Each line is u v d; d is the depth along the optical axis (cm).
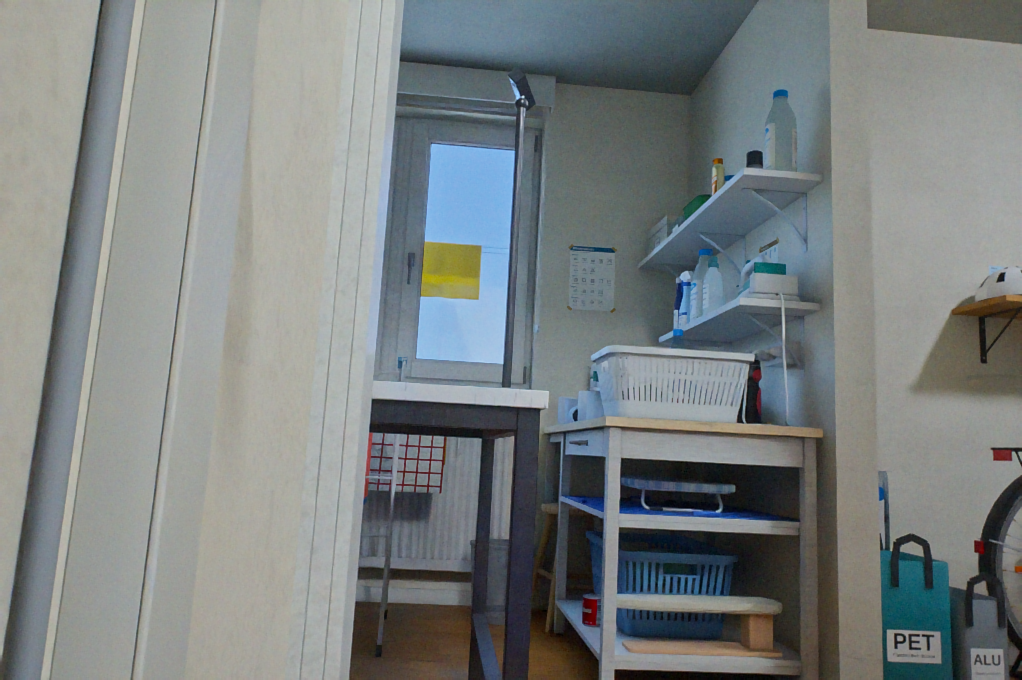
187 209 23.2
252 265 39.3
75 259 19.8
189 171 23.4
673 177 356.1
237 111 26.4
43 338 19.4
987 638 214.1
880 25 298.0
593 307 342.7
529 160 359.0
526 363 346.1
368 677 212.0
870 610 202.7
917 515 271.7
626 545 327.7
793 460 211.8
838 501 206.5
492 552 287.7
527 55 334.7
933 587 214.7
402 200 352.6
